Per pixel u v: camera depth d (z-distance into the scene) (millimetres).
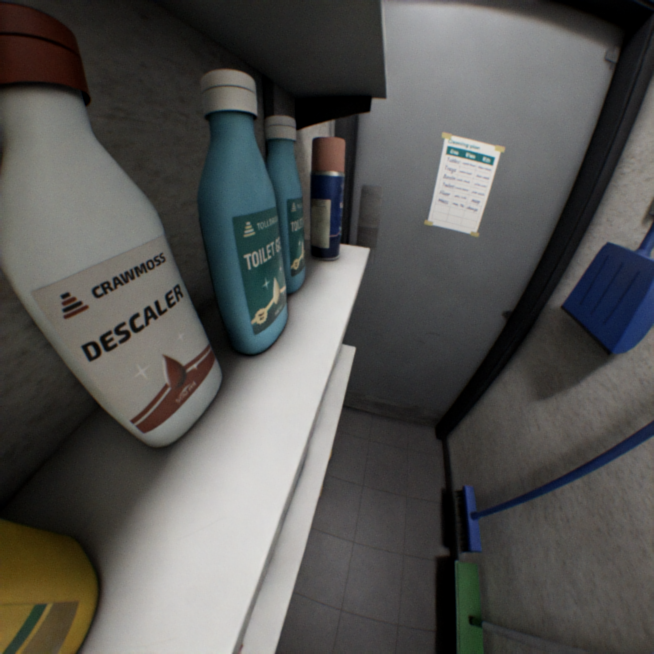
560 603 250
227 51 154
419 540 849
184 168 165
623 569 167
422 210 675
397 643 516
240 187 109
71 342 53
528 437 583
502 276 698
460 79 411
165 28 91
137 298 74
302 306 252
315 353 190
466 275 750
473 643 373
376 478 1123
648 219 244
